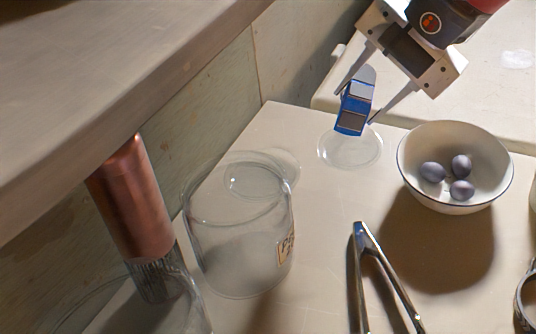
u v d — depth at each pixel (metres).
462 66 0.544
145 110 0.175
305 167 0.713
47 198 0.142
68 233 0.450
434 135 0.758
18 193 0.133
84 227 0.467
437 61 0.528
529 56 1.079
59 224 0.438
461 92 0.927
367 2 1.388
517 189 0.746
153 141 0.541
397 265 0.609
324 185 0.692
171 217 0.613
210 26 0.205
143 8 0.203
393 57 0.541
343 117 0.594
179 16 0.202
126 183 0.409
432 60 0.524
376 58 0.974
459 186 0.685
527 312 0.587
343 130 0.606
